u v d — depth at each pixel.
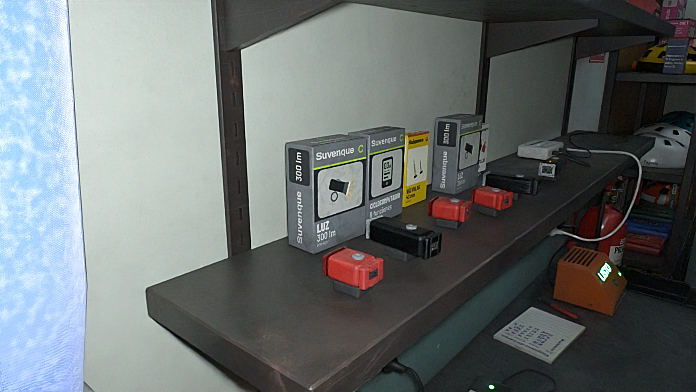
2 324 0.134
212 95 0.495
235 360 0.378
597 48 1.367
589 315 1.305
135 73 0.429
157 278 0.484
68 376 0.162
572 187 0.841
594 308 1.318
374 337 0.381
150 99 0.444
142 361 0.488
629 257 1.896
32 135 0.134
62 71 0.144
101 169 0.421
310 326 0.396
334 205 0.553
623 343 1.174
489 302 1.257
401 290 0.459
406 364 0.951
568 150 1.182
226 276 0.487
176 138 0.472
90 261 0.429
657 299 1.394
